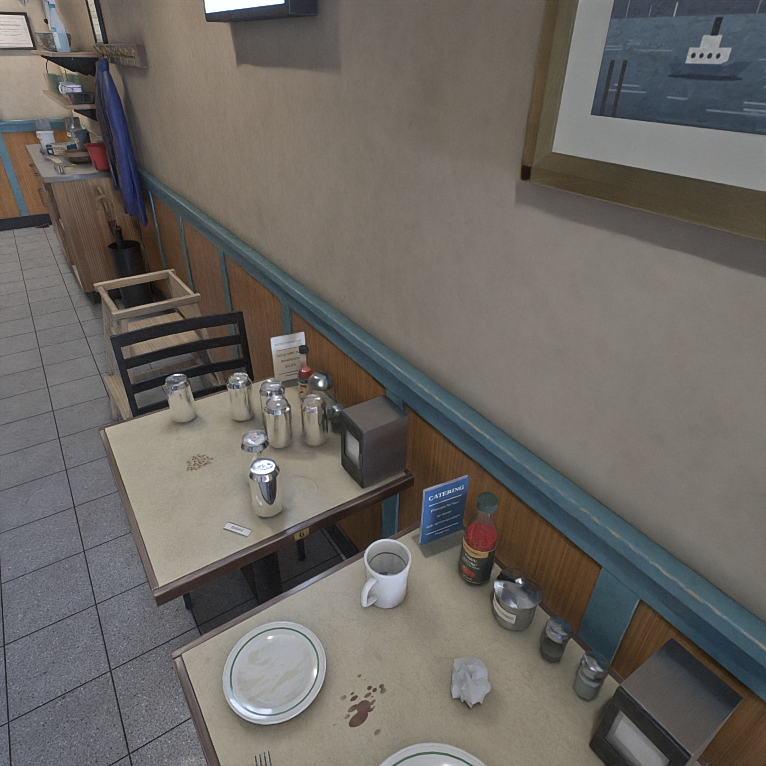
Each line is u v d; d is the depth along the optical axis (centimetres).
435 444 120.8
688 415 68.2
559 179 71.5
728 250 58.7
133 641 167.1
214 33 163.6
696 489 70.2
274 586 157.6
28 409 272.3
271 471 107.7
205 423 141.8
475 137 85.4
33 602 178.2
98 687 154.9
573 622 97.7
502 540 109.3
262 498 109.7
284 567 191.8
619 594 84.8
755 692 69.3
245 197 181.8
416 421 125.1
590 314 76.5
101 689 154.5
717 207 56.1
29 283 415.7
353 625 92.7
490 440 98.5
